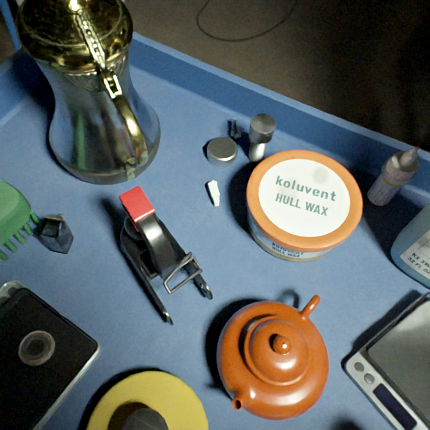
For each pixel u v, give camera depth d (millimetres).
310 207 457
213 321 444
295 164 484
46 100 578
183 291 458
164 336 434
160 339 432
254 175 473
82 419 396
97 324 437
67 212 498
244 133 568
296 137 563
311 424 403
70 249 475
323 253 467
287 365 358
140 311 445
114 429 372
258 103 549
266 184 469
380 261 486
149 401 384
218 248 484
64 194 509
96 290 454
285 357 360
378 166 536
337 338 442
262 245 478
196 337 435
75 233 485
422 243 427
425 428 399
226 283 464
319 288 467
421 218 425
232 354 385
